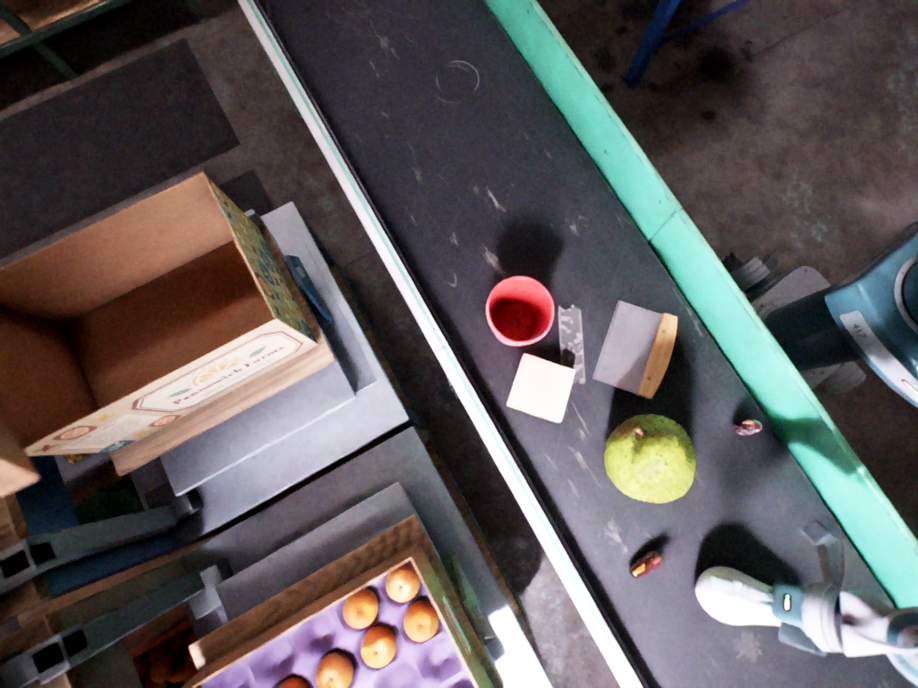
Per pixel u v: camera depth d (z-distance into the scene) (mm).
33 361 759
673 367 772
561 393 735
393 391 1029
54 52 1685
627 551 717
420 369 1578
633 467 630
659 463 595
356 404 1023
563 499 731
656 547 718
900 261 767
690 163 1728
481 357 774
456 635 707
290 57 884
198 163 1723
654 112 1769
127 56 1811
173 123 1749
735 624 698
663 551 717
